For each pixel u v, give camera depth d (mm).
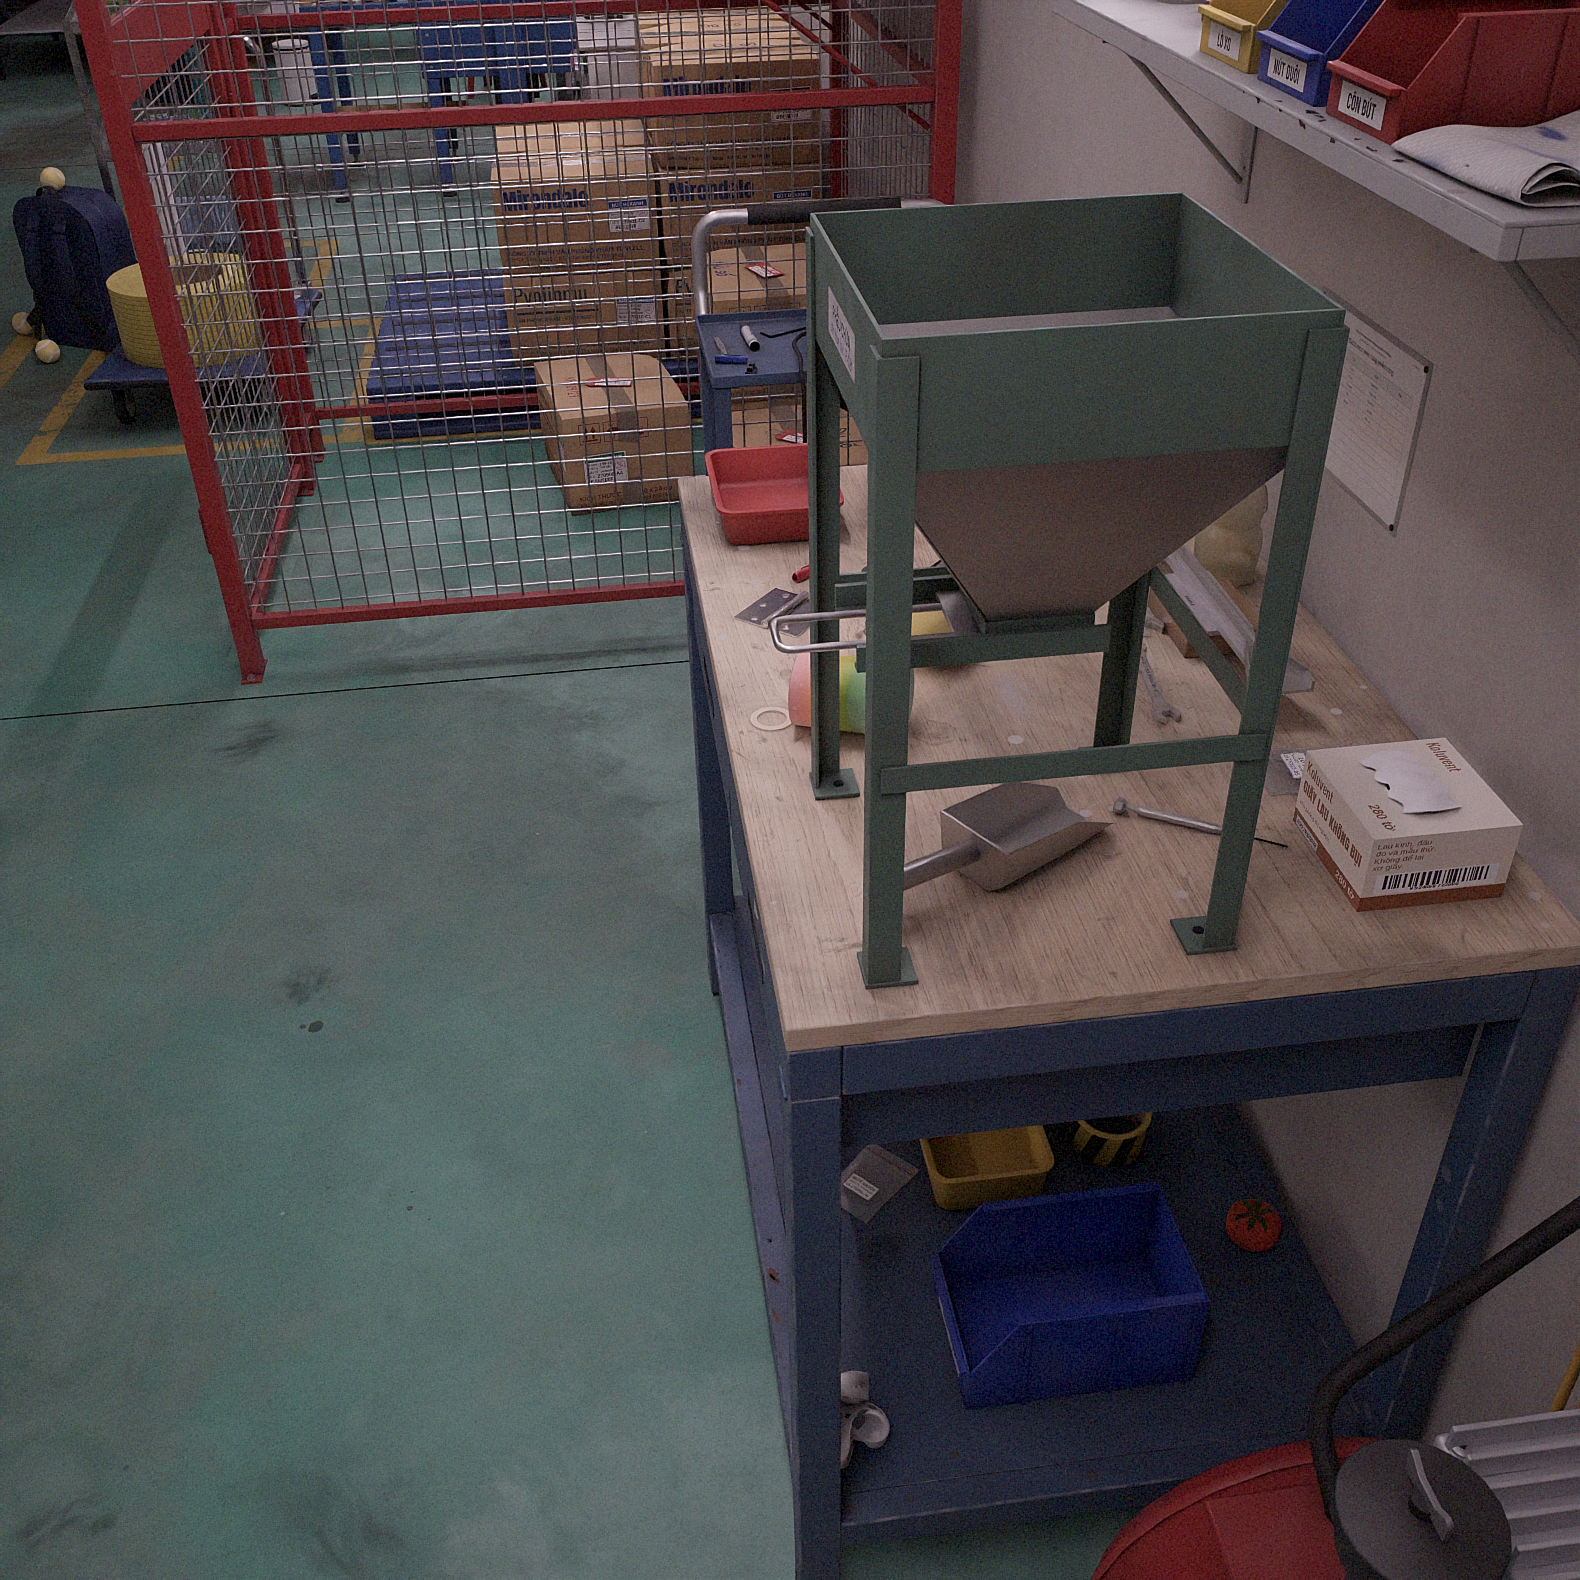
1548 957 1143
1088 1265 1683
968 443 893
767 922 1178
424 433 4093
